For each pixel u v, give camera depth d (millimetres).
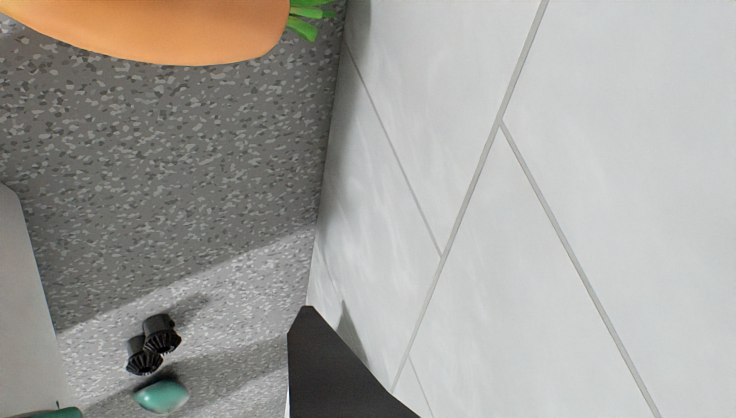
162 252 432
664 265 175
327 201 424
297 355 100
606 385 208
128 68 319
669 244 172
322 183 426
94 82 319
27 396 287
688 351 174
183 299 480
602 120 185
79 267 418
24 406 285
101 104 330
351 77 343
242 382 609
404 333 353
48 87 314
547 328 231
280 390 647
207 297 487
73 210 379
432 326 318
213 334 529
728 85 147
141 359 488
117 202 385
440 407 331
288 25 298
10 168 343
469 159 254
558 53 195
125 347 504
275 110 368
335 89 368
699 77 153
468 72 241
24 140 332
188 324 507
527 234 230
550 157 209
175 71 329
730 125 148
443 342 311
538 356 240
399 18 281
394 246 340
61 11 234
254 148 386
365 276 390
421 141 287
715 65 149
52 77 310
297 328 112
